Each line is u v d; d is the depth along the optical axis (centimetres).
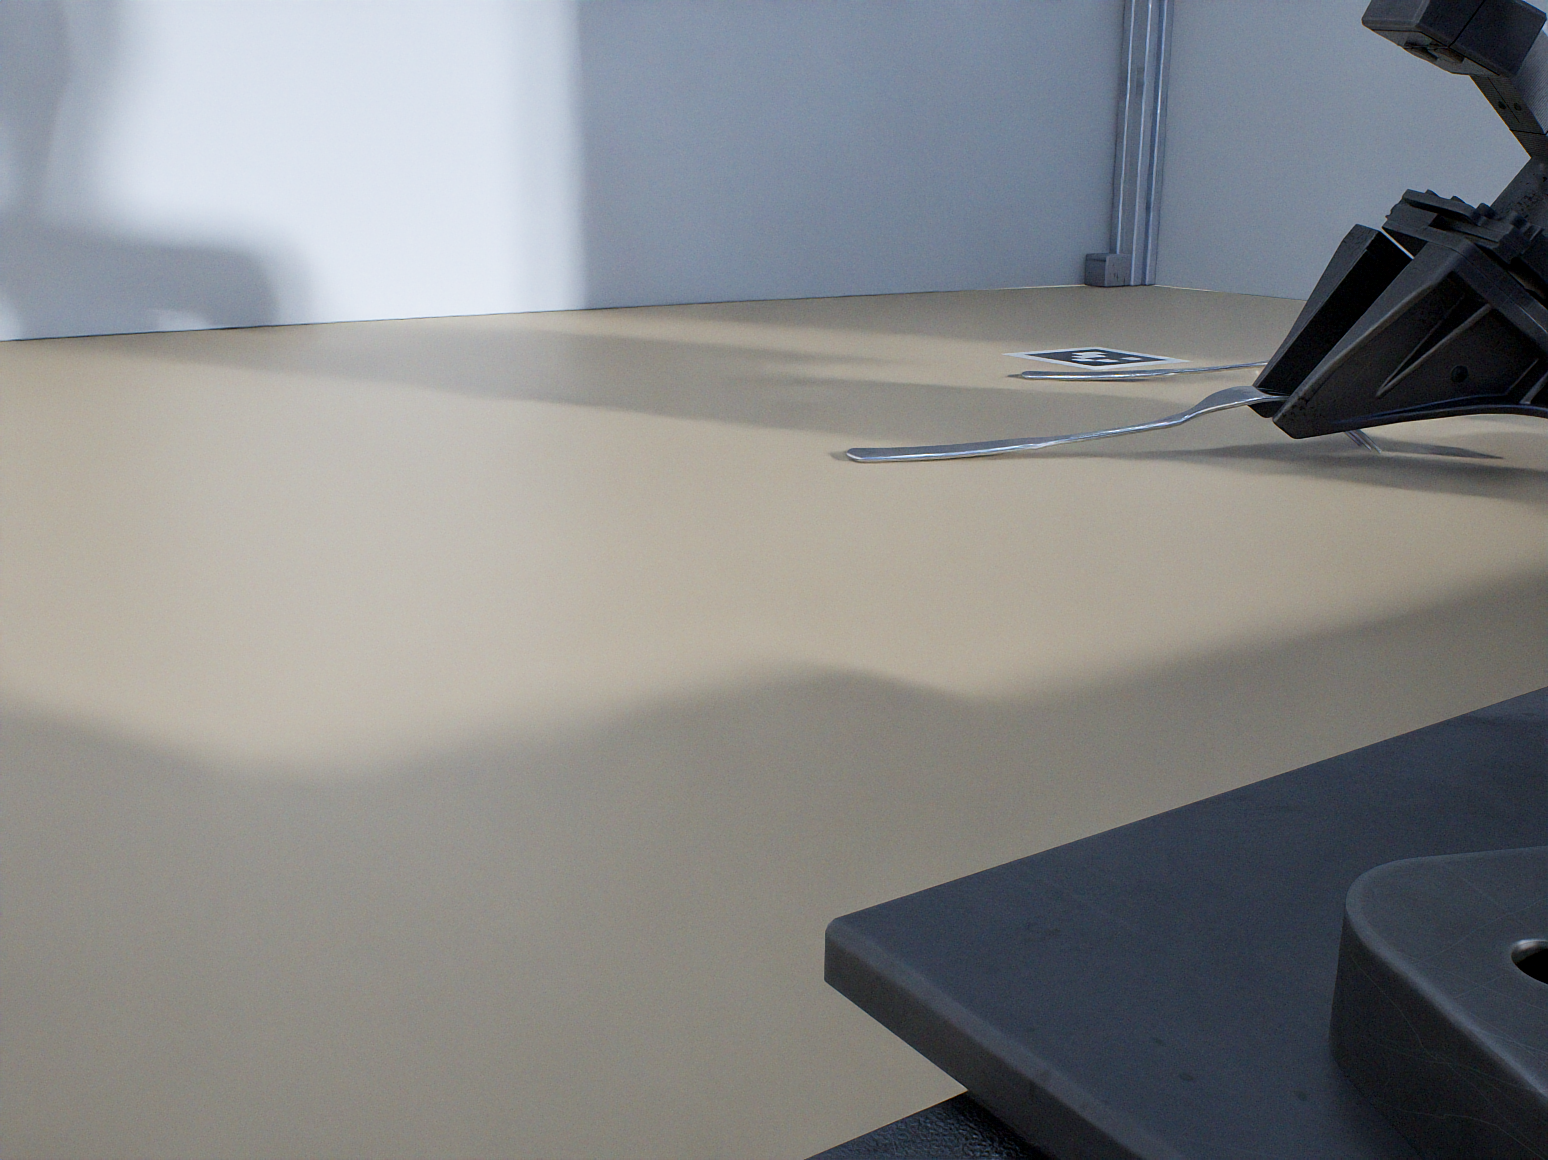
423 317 98.9
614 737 27.7
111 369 74.3
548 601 36.1
